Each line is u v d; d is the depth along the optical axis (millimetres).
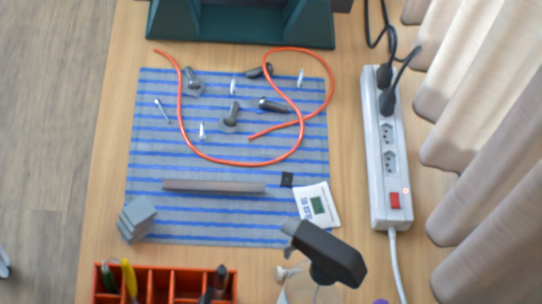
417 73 1074
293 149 974
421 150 925
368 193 960
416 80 1067
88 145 1616
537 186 573
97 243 882
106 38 1778
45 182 1557
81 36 1774
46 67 1715
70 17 1803
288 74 1046
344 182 964
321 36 1045
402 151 955
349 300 880
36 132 1619
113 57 1030
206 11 1075
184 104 999
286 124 994
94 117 1656
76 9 1819
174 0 971
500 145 672
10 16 1787
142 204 867
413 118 1031
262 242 907
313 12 996
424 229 941
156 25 1020
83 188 1560
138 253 882
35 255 1466
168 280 818
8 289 1420
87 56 1744
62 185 1558
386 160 955
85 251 874
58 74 1708
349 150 991
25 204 1523
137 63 1029
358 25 1110
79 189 1558
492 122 815
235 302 775
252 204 932
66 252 1479
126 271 741
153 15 1006
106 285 775
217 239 902
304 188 946
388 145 957
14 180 1550
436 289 836
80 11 1816
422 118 977
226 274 736
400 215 905
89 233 887
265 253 901
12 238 1479
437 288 833
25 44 1745
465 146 867
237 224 915
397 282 887
